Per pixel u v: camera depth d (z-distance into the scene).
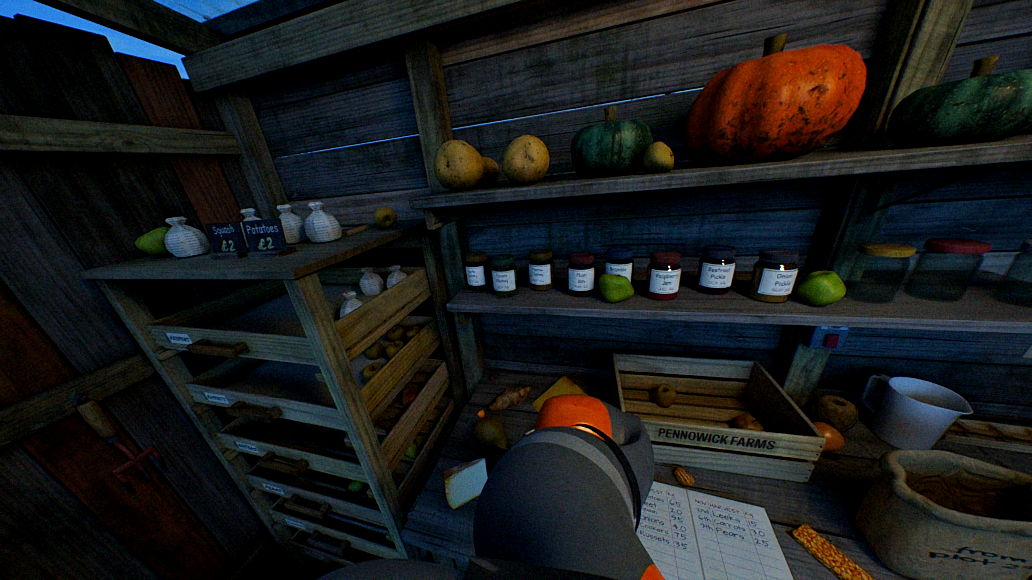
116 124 0.765
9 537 0.655
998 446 0.702
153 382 0.866
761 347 0.895
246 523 1.111
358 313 0.698
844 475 0.687
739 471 0.701
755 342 0.894
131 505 0.829
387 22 0.711
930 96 0.446
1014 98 0.393
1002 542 0.442
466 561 0.632
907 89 0.557
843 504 0.634
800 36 0.618
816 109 0.438
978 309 0.542
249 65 0.853
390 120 0.925
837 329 0.723
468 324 1.072
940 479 0.534
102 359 0.774
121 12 0.753
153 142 0.830
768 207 0.750
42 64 0.681
